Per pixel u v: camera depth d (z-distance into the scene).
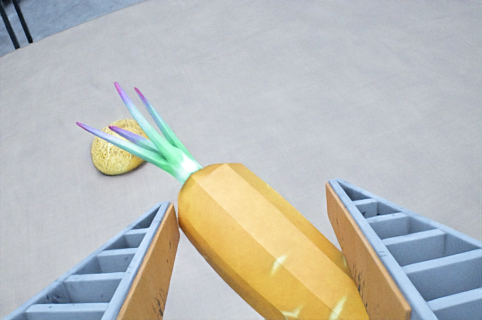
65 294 0.086
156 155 0.146
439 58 0.516
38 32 2.967
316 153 0.428
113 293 0.086
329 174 0.406
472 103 0.446
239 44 0.604
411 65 0.512
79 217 0.414
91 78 0.605
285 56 0.564
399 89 0.481
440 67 0.501
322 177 0.405
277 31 0.616
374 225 0.096
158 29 0.682
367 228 0.092
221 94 0.523
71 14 3.085
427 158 0.400
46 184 0.456
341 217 0.111
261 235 0.114
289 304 0.108
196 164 0.141
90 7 3.106
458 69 0.494
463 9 0.604
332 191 0.123
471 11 0.597
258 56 0.573
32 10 3.385
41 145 0.510
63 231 0.403
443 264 0.071
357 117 0.457
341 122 0.455
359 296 0.106
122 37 0.685
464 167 0.383
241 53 0.585
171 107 0.520
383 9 0.627
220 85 0.537
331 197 0.123
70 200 0.433
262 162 0.431
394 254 0.084
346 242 0.107
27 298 0.350
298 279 0.107
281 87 0.515
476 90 0.461
